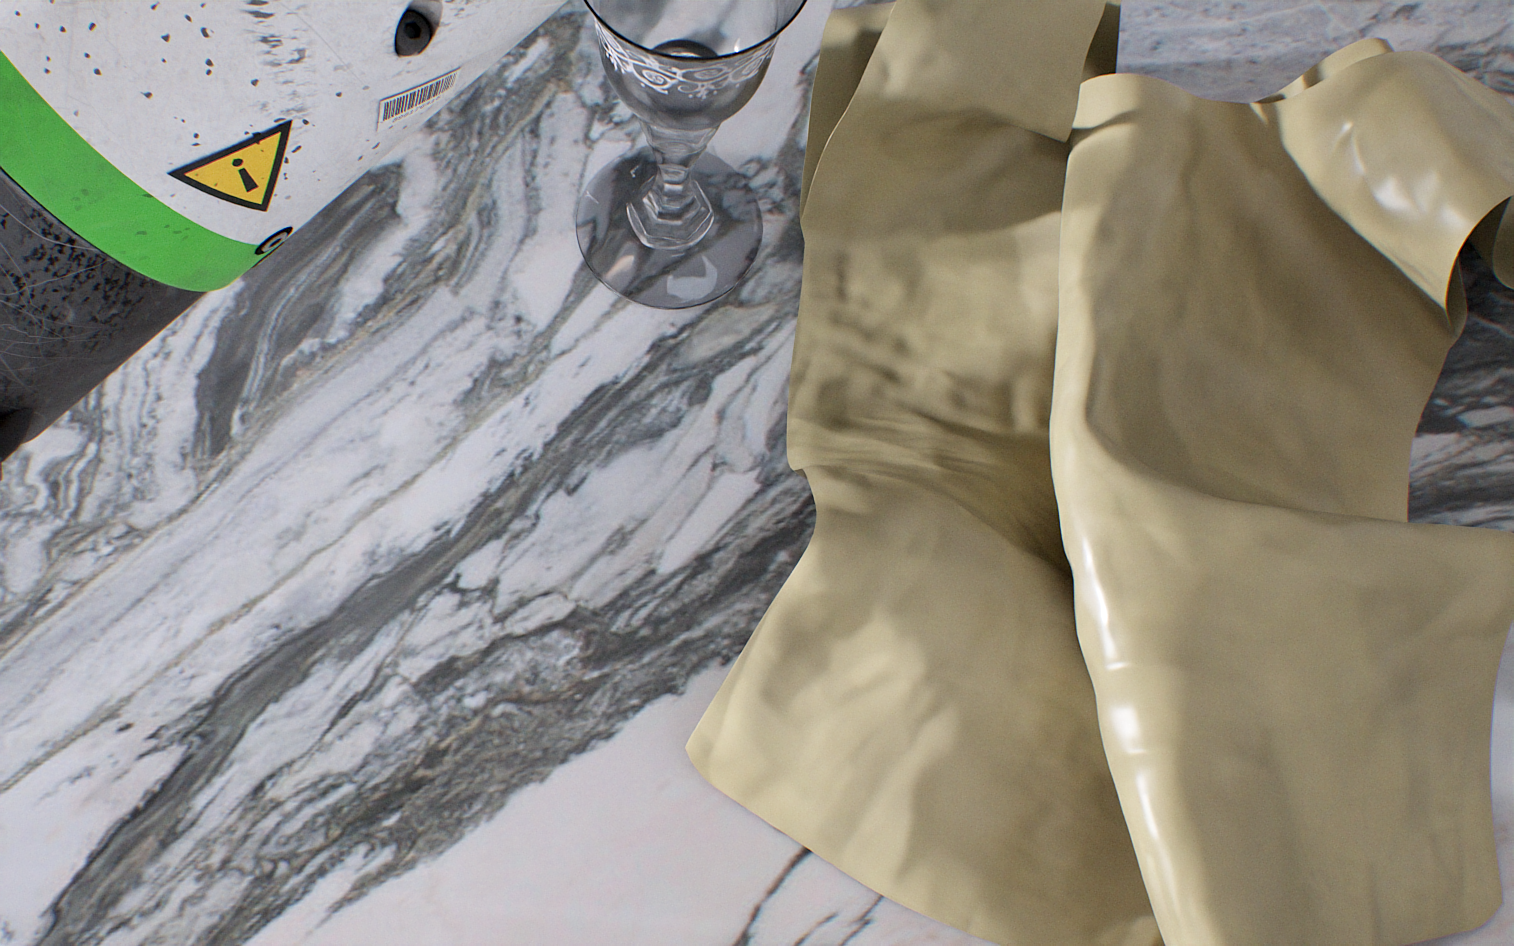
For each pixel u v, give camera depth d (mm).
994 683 837
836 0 966
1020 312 920
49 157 618
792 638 846
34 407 662
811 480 851
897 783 849
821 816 857
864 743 848
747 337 921
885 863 856
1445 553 840
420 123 653
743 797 863
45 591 880
